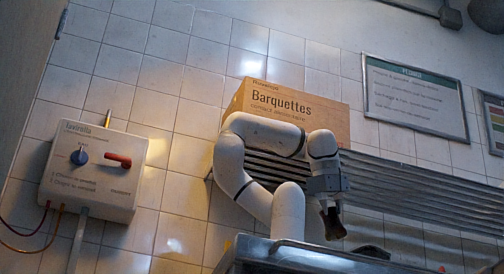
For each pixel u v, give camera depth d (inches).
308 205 88.93
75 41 92.62
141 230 79.55
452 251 91.86
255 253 50.73
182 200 83.56
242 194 70.00
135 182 78.64
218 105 93.90
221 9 105.00
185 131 89.67
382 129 100.93
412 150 100.36
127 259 76.94
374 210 90.26
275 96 83.20
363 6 116.24
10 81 27.31
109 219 78.21
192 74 95.67
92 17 96.04
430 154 101.04
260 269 54.45
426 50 114.73
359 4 116.22
